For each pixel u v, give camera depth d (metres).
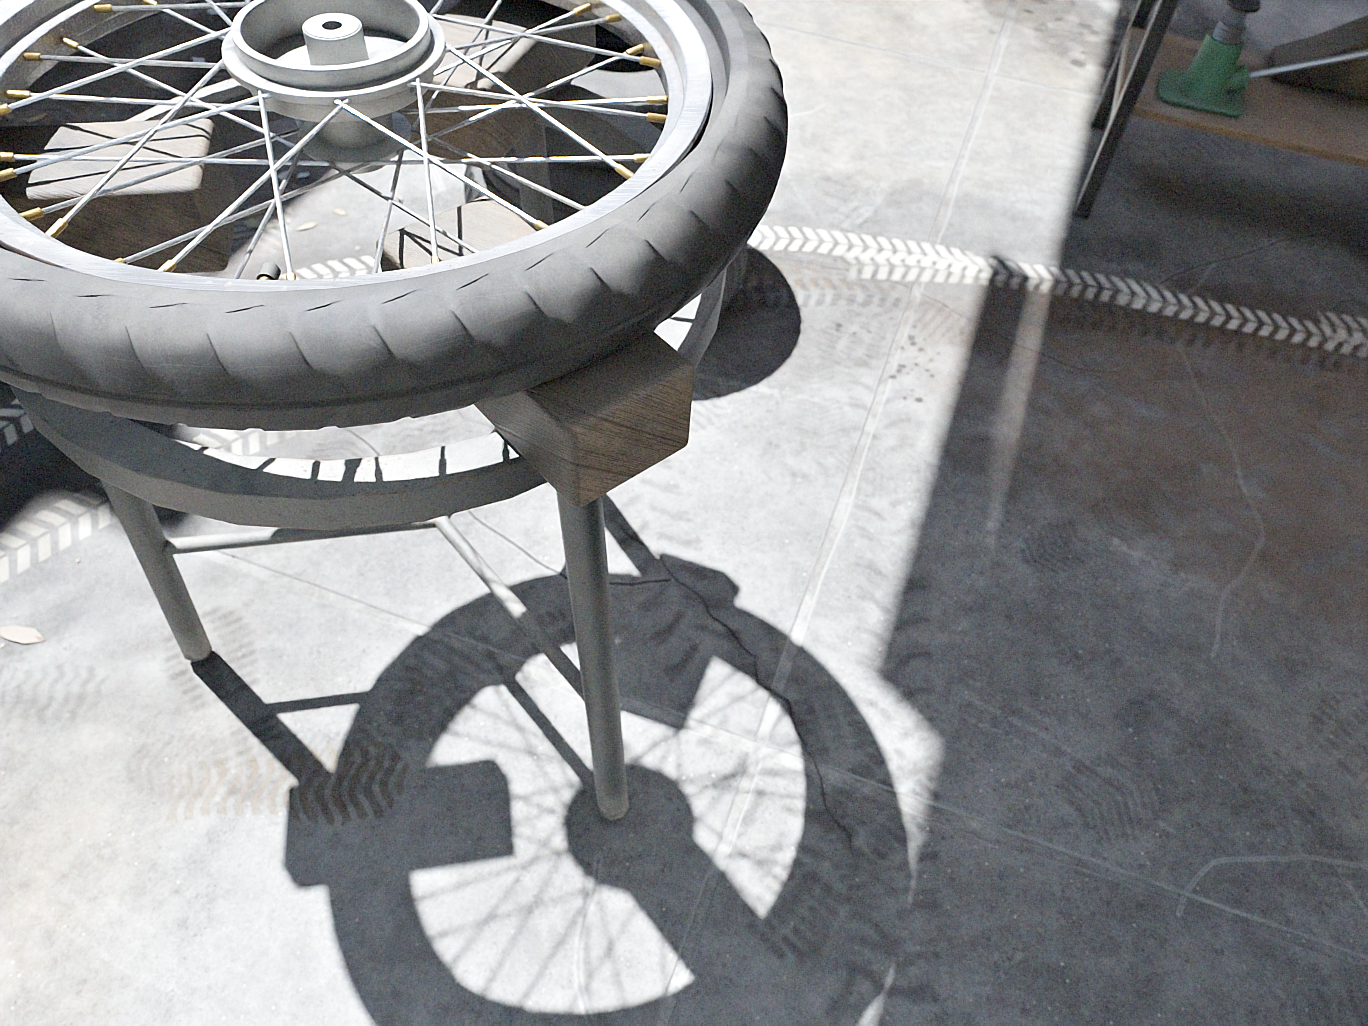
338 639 1.155
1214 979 0.971
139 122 0.698
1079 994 0.955
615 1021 0.917
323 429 1.361
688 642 1.179
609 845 1.020
